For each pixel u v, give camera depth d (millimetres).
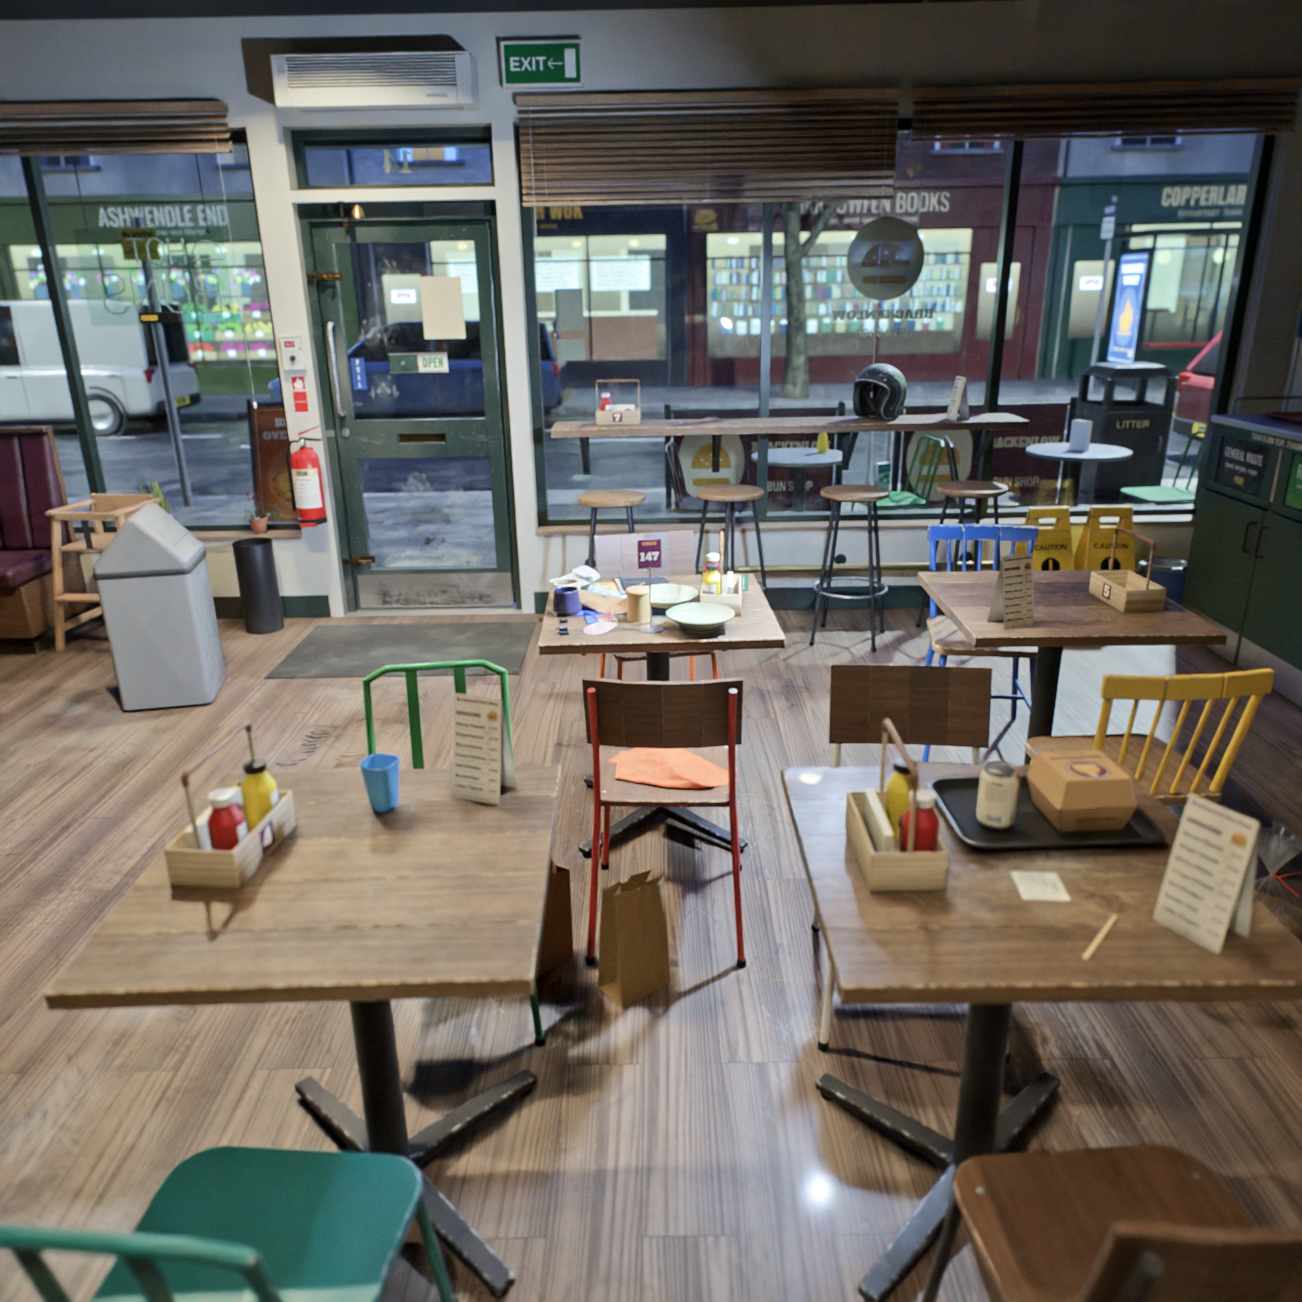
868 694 2515
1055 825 1831
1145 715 4163
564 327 5283
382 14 4665
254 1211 1450
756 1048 2376
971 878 1684
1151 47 4703
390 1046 1901
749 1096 2236
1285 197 4917
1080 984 1427
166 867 1763
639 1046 2389
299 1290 1333
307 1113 2213
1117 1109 2184
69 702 4508
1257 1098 2208
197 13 4605
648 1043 2398
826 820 1876
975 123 4762
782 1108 2201
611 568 3902
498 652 5019
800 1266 1847
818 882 1681
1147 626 2901
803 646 5039
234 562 5547
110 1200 2011
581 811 3475
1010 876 1689
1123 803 1793
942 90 4709
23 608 5011
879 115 4756
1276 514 4393
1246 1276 1031
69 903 3003
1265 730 4004
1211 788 2591
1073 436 6176
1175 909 1540
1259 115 4750
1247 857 1448
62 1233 1007
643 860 3169
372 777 1898
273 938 1561
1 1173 2079
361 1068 1902
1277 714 4149
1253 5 4646
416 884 1697
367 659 4956
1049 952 1495
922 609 5248
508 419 5355
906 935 1539
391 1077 1919
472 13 4662
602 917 2497
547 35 4691
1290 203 4926
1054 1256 1361
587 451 5330
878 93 4713
